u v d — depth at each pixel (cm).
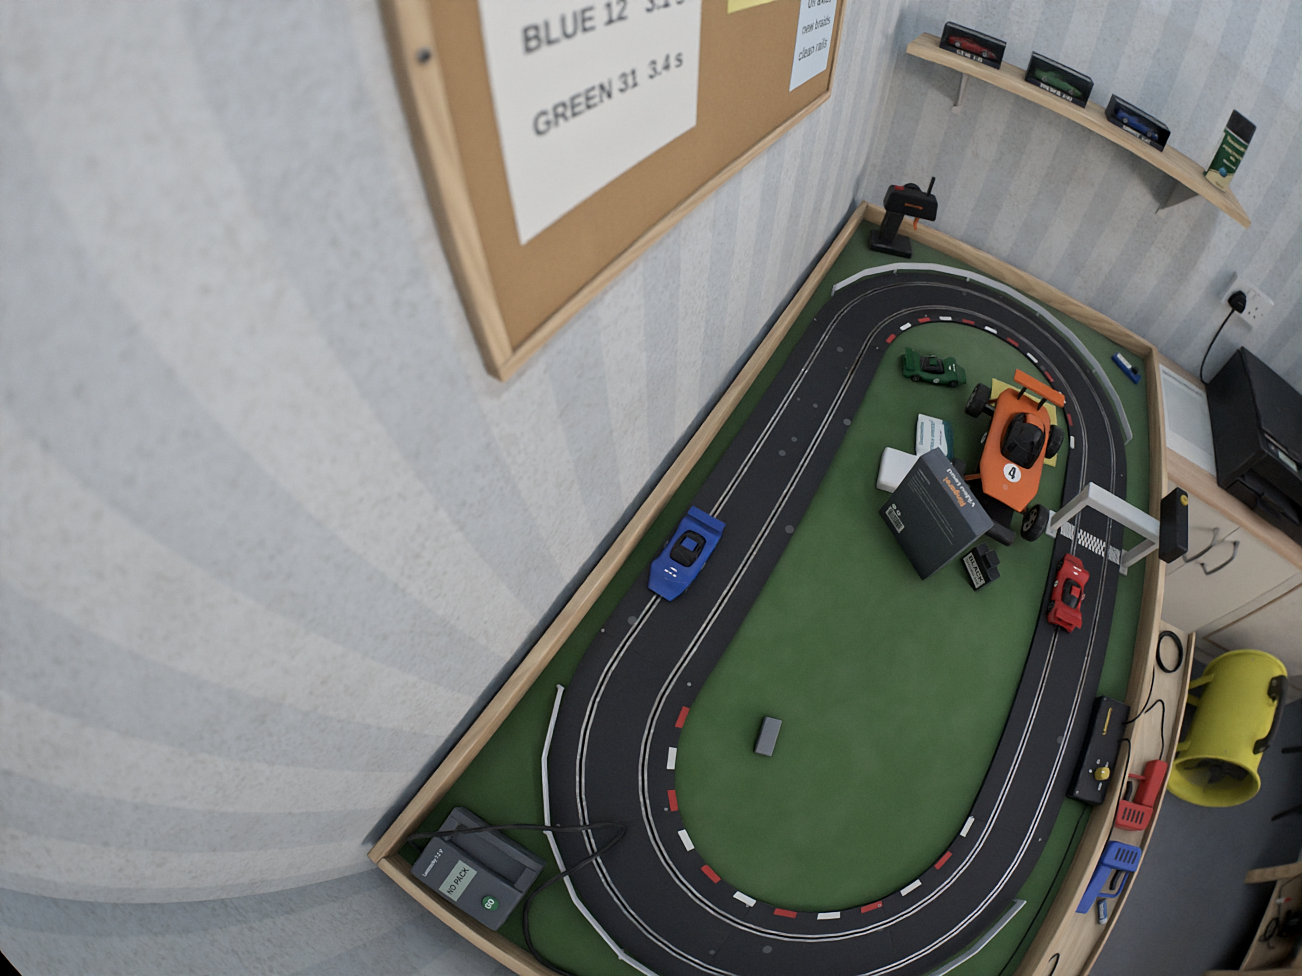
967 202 117.5
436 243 26.1
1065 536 74.4
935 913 40.5
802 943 40.1
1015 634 65.7
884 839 49.2
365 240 22.0
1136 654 59.6
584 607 67.2
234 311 17.2
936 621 68.0
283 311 19.5
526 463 45.2
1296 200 56.1
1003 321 106.2
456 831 44.4
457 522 39.3
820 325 103.0
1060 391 94.1
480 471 39.4
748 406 91.6
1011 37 83.1
